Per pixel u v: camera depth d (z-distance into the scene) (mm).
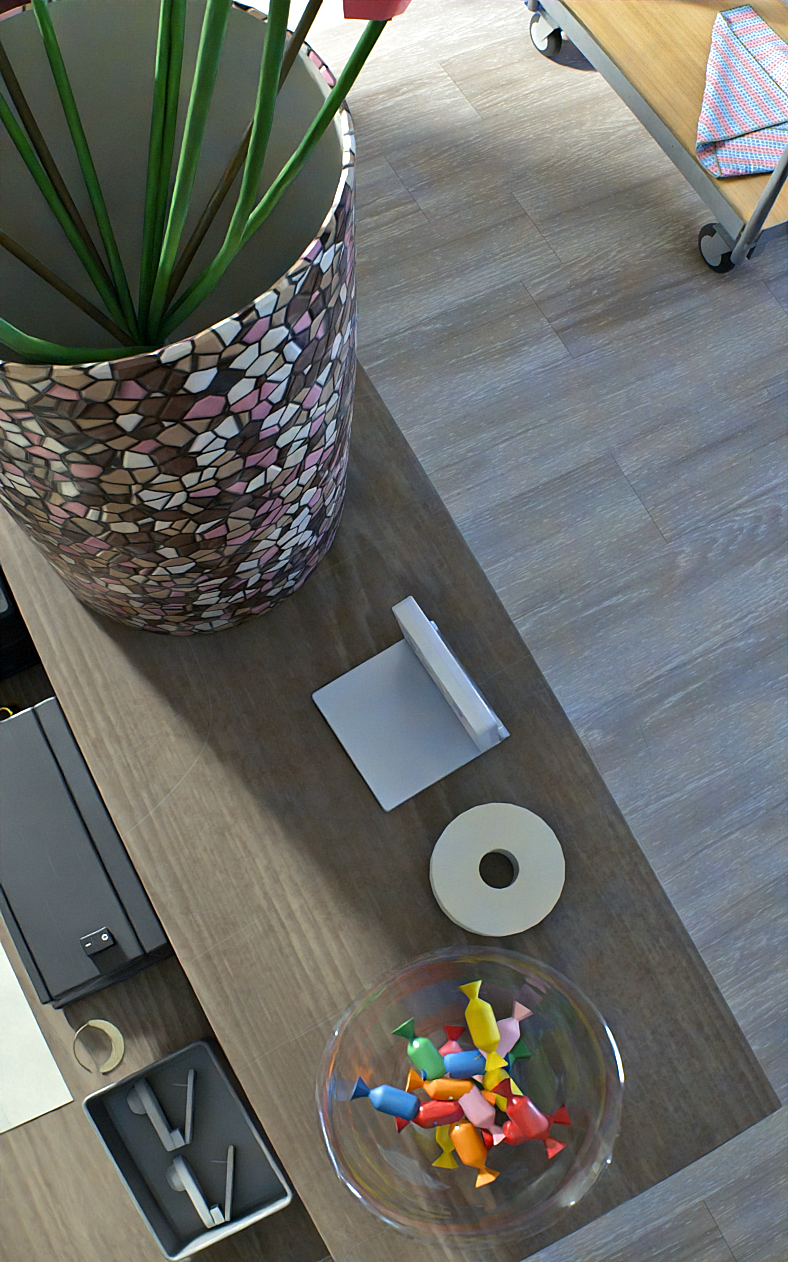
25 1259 732
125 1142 758
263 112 293
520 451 1929
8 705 851
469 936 601
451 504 1895
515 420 1946
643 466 1927
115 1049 781
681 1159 566
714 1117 573
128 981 797
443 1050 565
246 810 618
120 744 627
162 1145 760
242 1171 756
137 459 421
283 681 641
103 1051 781
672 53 1978
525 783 627
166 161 442
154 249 476
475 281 2032
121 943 711
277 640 648
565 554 1874
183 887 605
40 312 589
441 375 1969
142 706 634
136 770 623
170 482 445
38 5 397
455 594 659
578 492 1908
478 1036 542
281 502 514
